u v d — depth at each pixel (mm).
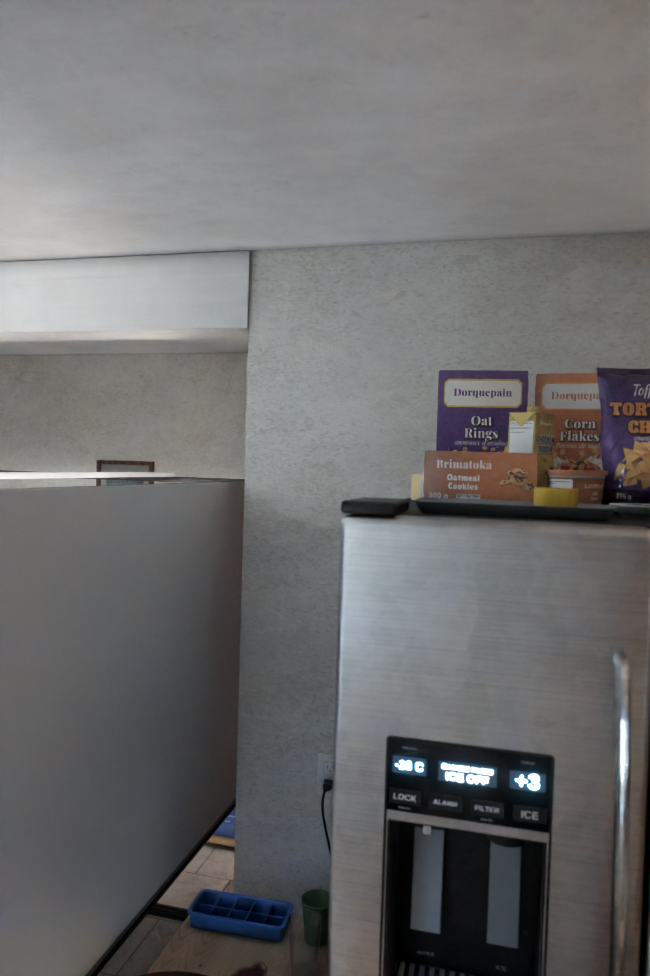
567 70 1040
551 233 1750
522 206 1578
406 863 1198
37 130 1283
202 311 1996
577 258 1762
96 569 1459
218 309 1984
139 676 1647
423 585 1076
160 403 3922
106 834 1534
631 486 1357
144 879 1707
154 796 1741
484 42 978
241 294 1967
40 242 1950
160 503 1715
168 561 1767
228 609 2160
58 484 4088
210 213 1683
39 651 1290
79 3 921
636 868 1011
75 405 4051
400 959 1204
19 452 4147
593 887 1026
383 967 1107
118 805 1578
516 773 1046
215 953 1592
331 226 1748
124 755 1595
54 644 1332
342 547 1108
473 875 1171
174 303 2016
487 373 1560
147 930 2856
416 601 1079
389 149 1316
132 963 2666
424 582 1076
